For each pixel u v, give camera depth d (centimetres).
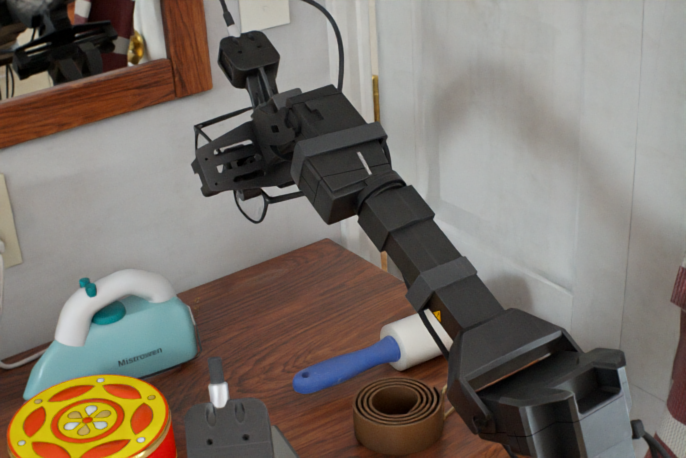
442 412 94.8
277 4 120.0
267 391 103.8
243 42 90.3
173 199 121.2
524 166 114.8
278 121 82.7
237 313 118.6
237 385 105.1
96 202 114.9
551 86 107.1
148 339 105.1
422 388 96.7
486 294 72.4
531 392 63.0
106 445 87.7
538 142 111.6
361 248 140.7
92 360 103.0
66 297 116.6
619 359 64.3
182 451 95.3
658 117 95.9
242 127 91.0
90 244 116.3
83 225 114.9
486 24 112.4
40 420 91.5
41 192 110.2
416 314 106.5
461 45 117.2
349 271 126.5
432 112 126.4
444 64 120.9
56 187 111.2
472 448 93.2
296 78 126.1
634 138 99.4
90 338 102.9
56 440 88.6
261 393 103.5
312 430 97.3
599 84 101.0
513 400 62.7
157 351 105.8
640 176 100.3
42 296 114.6
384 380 98.3
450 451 93.0
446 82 121.7
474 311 71.2
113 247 118.3
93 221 115.5
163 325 105.8
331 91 82.1
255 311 118.8
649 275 103.4
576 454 62.3
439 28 119.5
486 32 112.9
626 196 102.8
